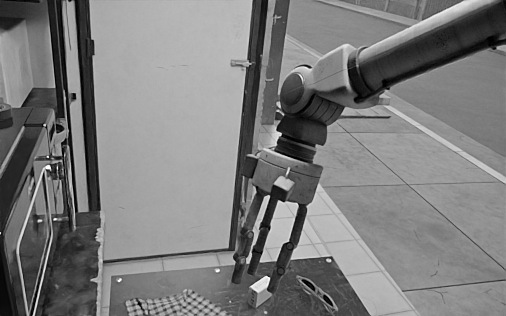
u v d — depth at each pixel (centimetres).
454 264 268.9
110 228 224.8
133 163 212.7
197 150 220.1
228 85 209.7
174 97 204.2
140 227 230.0
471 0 43.7
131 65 191.8
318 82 57.9
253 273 69.3
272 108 461.6
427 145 464.6
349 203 326.1
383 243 281.5
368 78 53.3
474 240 297.6
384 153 428.8
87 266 88.8
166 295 115.5
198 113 211.4
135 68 192.9
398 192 352.5
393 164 405.5
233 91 211.9
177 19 189.1
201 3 189.1
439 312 227.7
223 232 248.2
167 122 208.6
